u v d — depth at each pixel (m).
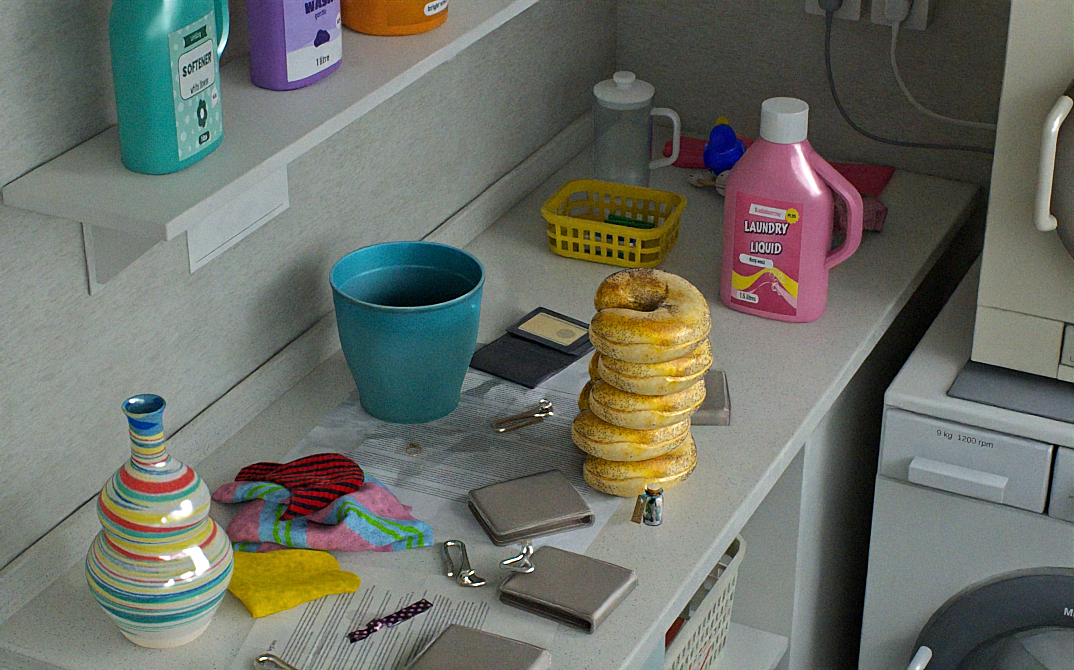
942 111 2.967
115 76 1.874
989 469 2.507
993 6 2.866
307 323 2.464
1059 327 2.483
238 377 2.345
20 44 1.871
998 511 2.531
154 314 2.162
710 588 2.701
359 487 2.140
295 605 2.026
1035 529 2.518
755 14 3.036
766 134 2.498
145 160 1.899
